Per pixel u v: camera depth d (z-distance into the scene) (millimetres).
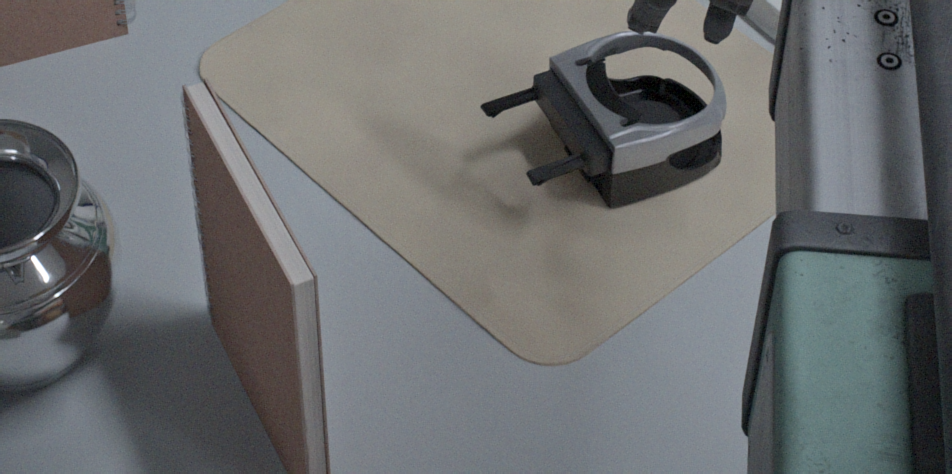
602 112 1134
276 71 1241
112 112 1218
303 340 908
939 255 534
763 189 1166
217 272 1032
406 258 1127
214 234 1009
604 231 1142
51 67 1247
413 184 1170
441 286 1112
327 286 1115
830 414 527
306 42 1260
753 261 1128
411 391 1061
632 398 1057
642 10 1030
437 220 1149
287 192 1169
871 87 632
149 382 1065
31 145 1030
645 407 1053
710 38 1045
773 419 545
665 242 1136
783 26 696
